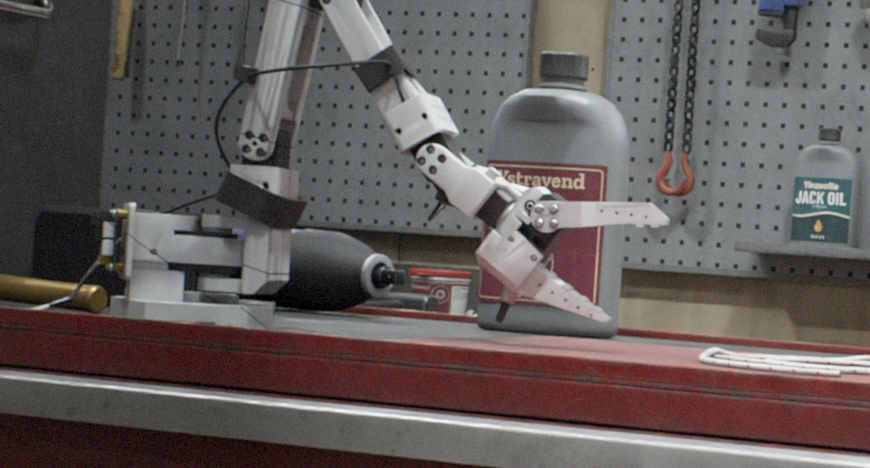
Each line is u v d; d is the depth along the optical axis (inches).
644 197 156.63
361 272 70.11
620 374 47.59
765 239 153.16
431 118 55.64
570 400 48.03
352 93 165.71
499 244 55.91
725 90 154.46
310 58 57.48
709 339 69.17
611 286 66.33
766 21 153.39
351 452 50.06
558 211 55.59
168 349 51.95
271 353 50.92
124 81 173.46
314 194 166.81
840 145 151.22
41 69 73.14
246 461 51.10
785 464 44.71
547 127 66.19
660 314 157.75
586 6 160.34
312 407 48.94
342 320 67.01
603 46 159.78
